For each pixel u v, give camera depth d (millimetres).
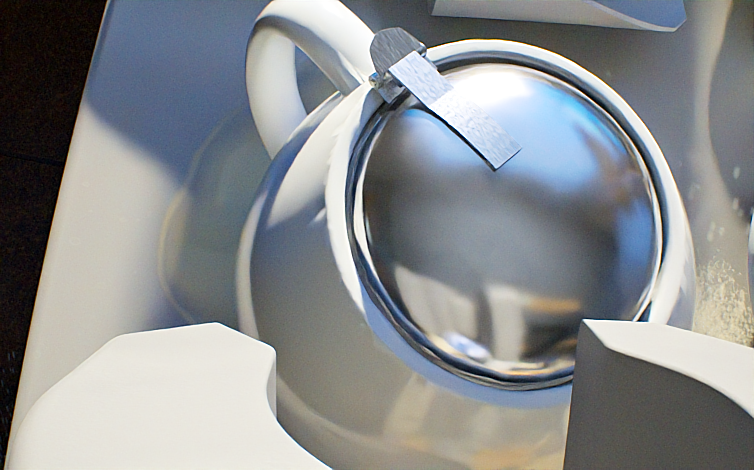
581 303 181
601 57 339
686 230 203
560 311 179
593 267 182
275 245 195
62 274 275
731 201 336
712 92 347
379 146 185
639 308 189
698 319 320
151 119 293
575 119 190
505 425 183
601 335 127
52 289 273
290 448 81
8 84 1182
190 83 299
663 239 201
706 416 100
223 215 290
